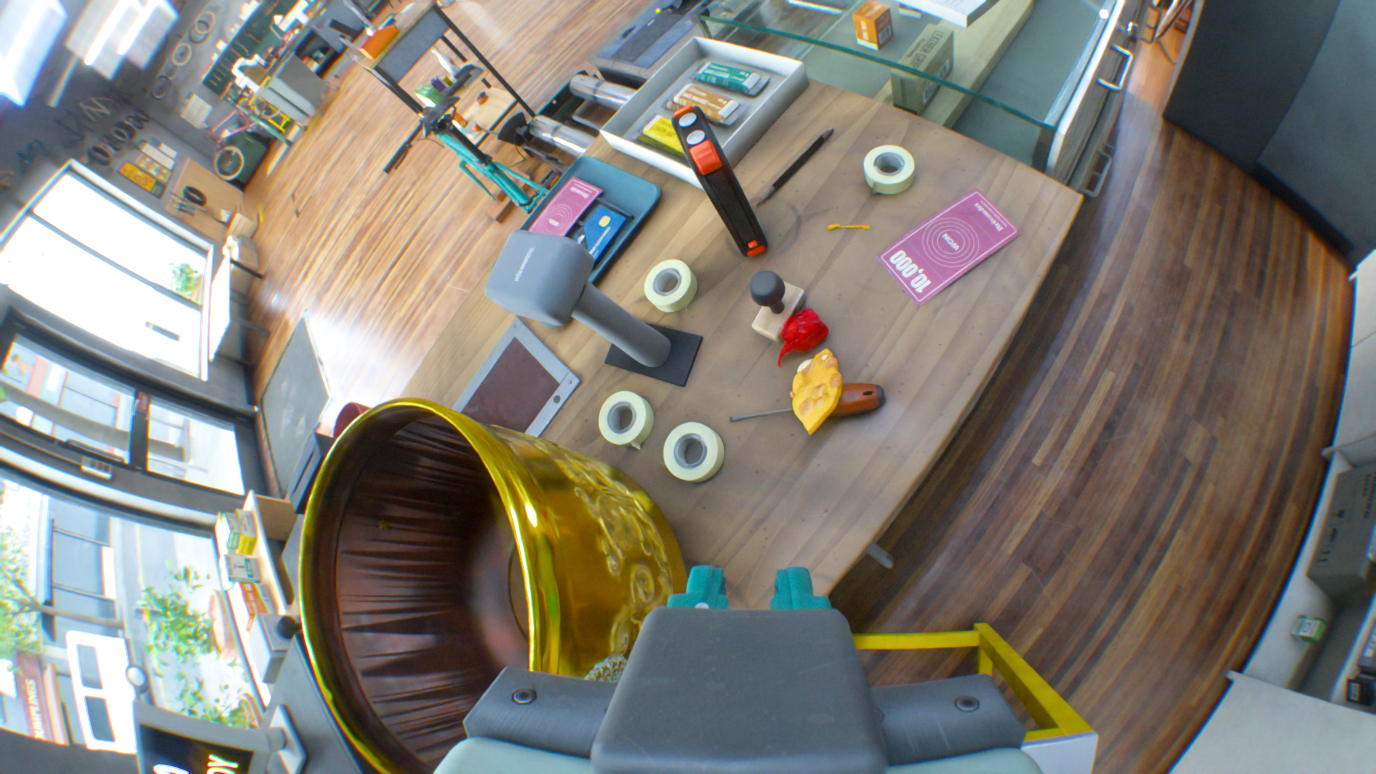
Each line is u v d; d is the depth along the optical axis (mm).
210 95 4360
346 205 3049
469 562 478
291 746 411
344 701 254
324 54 5636
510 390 588
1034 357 1253
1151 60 1351
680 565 392
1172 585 904
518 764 55
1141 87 1342
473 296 675
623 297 578
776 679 54
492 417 586
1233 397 970
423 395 651
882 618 1179
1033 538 1108
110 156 2182
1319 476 748
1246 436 921
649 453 504
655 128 607
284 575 1728
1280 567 744
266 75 4656
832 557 414
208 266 3395
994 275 442
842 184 530
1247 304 1010
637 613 305
